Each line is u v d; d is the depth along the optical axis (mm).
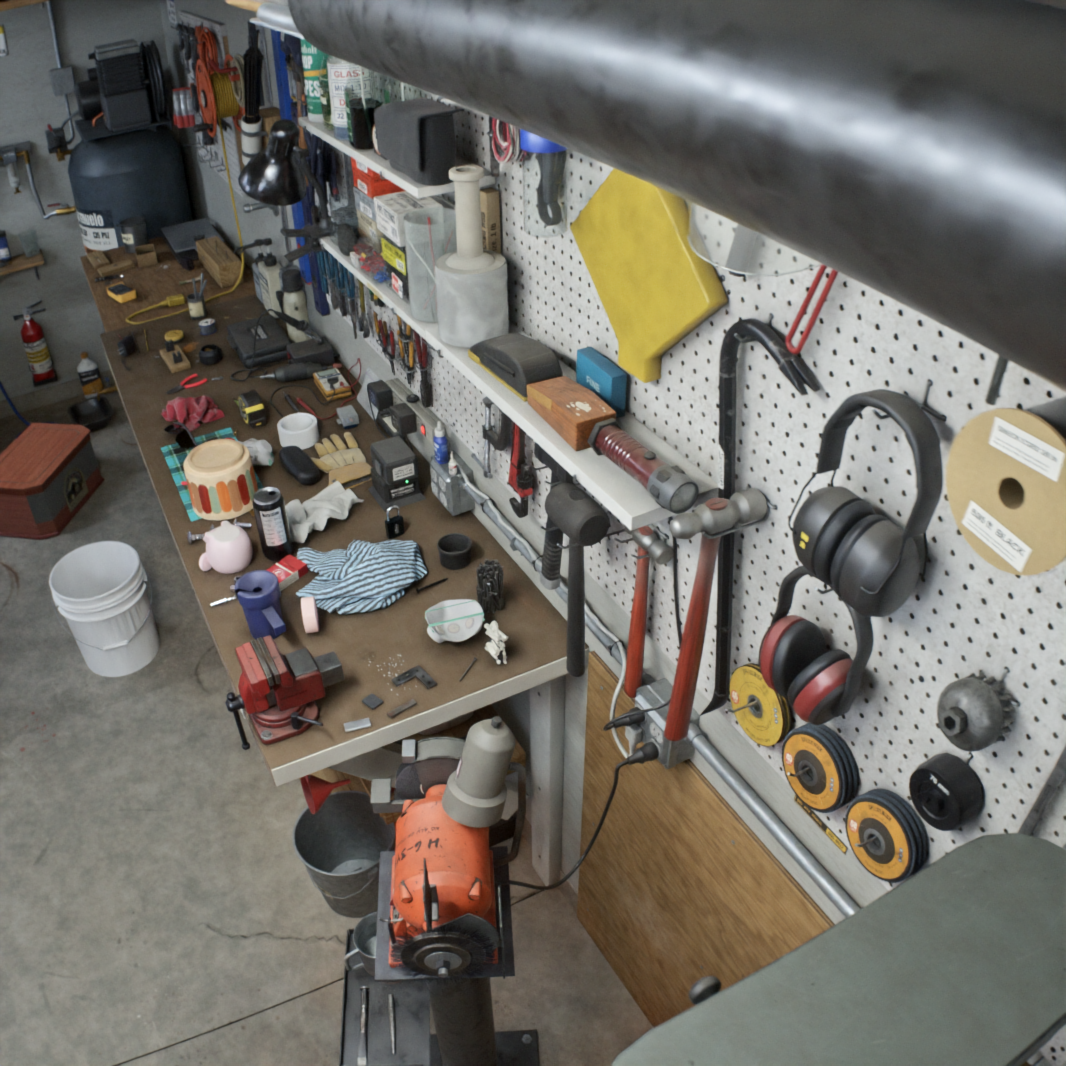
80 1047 2069
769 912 1474
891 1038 628
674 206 1110
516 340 1478
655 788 1726
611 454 1260
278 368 2697
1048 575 807
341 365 2732
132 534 3758
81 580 3149
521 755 2236
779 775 1362
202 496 2147
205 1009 2176
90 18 3810
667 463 1211
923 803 984
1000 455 594
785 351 1018
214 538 1997
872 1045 625
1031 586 829
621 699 1745
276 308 3052
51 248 4285
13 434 4446
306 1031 2137
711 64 330
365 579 1917
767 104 309
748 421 1151
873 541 903
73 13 3761
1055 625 814
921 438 836
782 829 1349
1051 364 256
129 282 3543
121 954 2290
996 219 243
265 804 2696
